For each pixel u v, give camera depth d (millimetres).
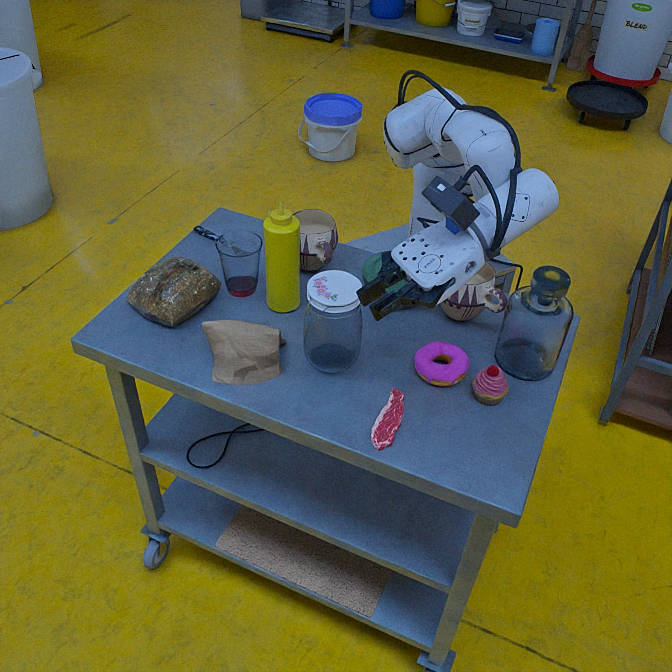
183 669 1692
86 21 5161
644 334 2067
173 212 3228
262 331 1219
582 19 4787
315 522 1464
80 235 3058
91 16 5251
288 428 1192
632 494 2146
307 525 1458
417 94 4379
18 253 2939
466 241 926
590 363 2585
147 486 1669
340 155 3642
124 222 3149
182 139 3780
